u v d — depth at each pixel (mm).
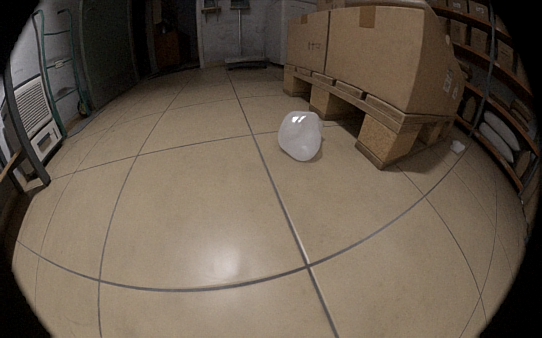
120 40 965
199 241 196
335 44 339
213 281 155
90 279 96
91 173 283
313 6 1066
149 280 137
